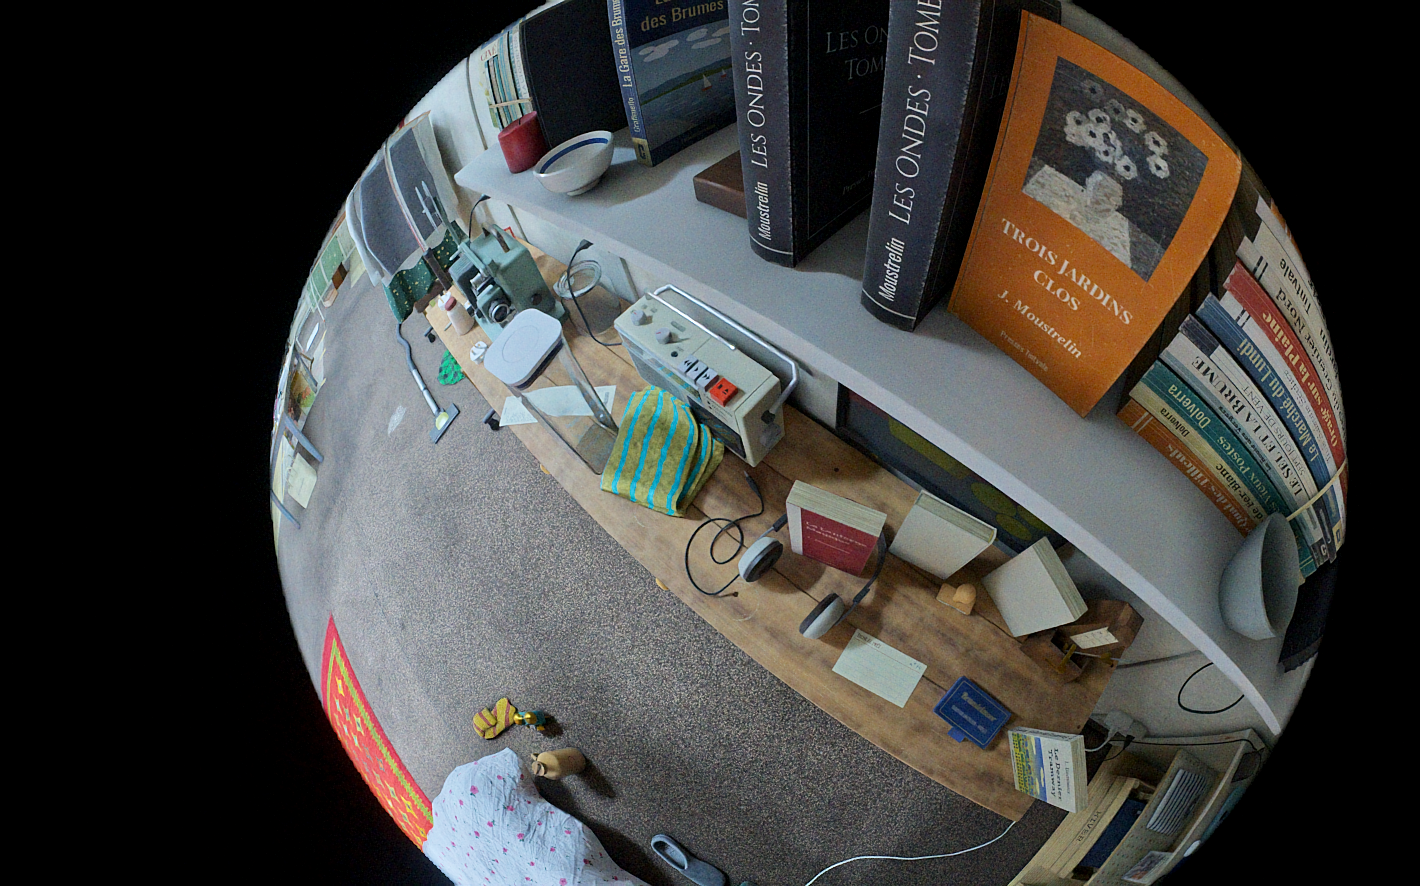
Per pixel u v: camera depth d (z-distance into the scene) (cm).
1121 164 11.6
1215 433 18.5
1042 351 22.8
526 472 160.4
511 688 129.6
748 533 78.2
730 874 108.2
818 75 16.6
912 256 20.7
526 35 17.0
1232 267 11.5
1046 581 55.8
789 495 56.4
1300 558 15.7
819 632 66.4
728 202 28.7
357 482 158.3
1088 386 21.8
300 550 138.4
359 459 163.4
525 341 54.4
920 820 116.4
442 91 53.3
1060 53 9.0
